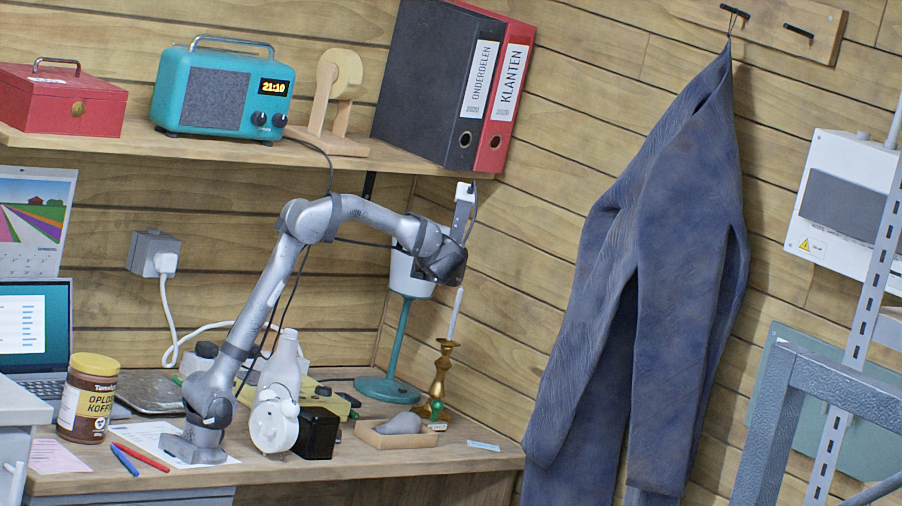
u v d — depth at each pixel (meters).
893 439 3.878
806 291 4.041
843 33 3.997
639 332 4.066
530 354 4.526
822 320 4.014
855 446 3.935
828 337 4.003
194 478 3.917
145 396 4.210
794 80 4.084
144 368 4.512
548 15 4.514
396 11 4.597
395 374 4.809
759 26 4.106
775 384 2.009
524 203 4.549
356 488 4.826
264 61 4.199
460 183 4.243
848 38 3.989
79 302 4.294
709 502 4.186
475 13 4.496
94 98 3.922
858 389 1.945
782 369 2.004
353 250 4.717
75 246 4.248
